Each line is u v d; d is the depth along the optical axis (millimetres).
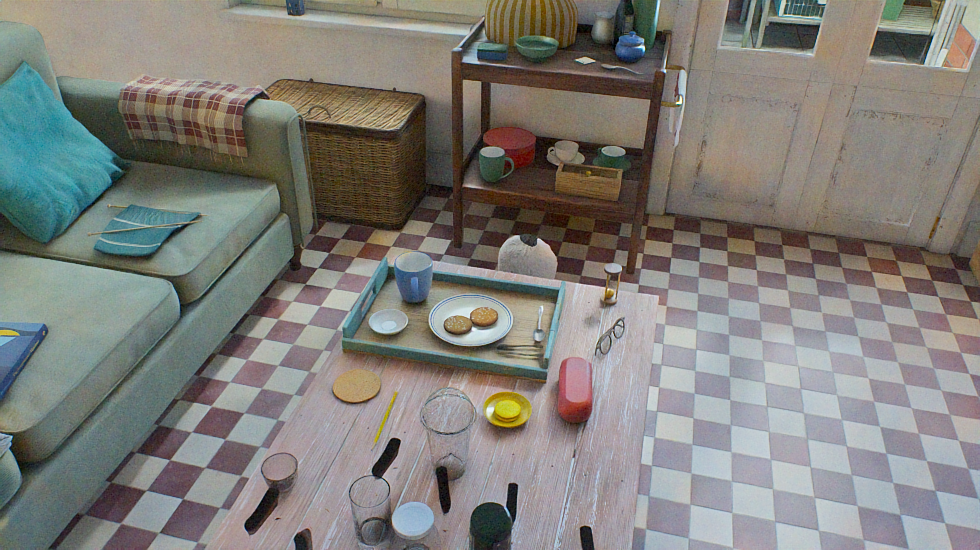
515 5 2445
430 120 3039
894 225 2814
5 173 1962
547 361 1604
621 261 2734
